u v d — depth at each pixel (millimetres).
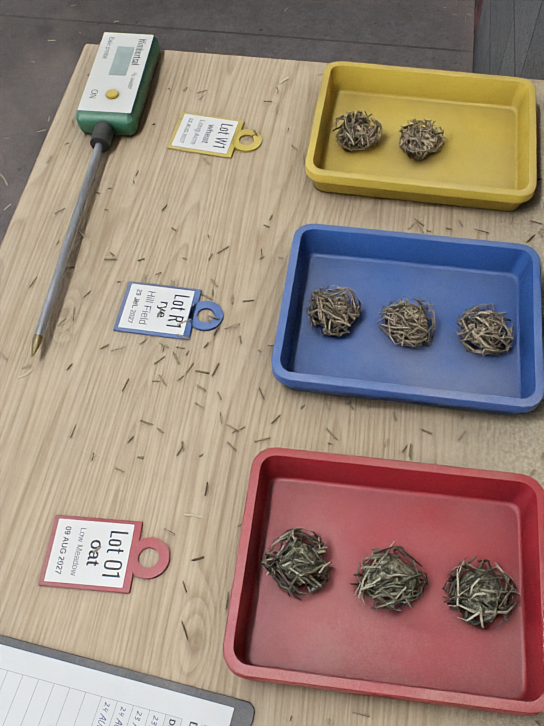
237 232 919
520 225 917
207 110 1027
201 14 2503
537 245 901
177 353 834
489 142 984
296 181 959
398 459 767
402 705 652
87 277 889
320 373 815
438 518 732
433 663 666
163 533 733
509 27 1720
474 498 739
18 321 859
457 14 2480
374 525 730
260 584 703
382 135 993
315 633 681
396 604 692
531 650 657
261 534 725
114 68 1020
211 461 769
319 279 878
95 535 729
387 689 621
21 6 2541
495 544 718
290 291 824
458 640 676
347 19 2477
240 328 850
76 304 870
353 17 2481
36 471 767
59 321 858
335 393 797
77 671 667
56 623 692
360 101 1027
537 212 927
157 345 840
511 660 666
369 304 859
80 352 837
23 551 726
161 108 1031
